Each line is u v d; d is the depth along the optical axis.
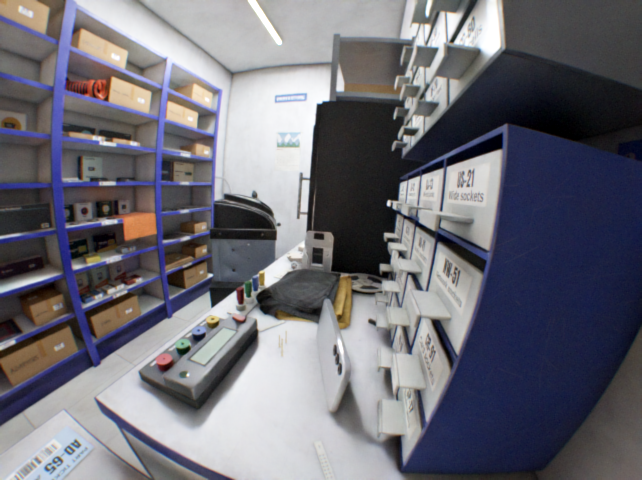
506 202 0.092
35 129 0.705
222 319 0.368
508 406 0.112
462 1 0.112
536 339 0.100
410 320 0.252
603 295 0.085
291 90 2.322
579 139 0.140
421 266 0.241
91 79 0.917
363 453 0.174
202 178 2.114
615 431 0.077
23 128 0.624
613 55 0.059
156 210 1.444
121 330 1.194
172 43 1.435
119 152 1.237
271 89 2.361
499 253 0.098
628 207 0.073
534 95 0.106
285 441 0.184
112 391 0.190
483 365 0.110
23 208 0.640
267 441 0.181
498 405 0.113
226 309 0.435
